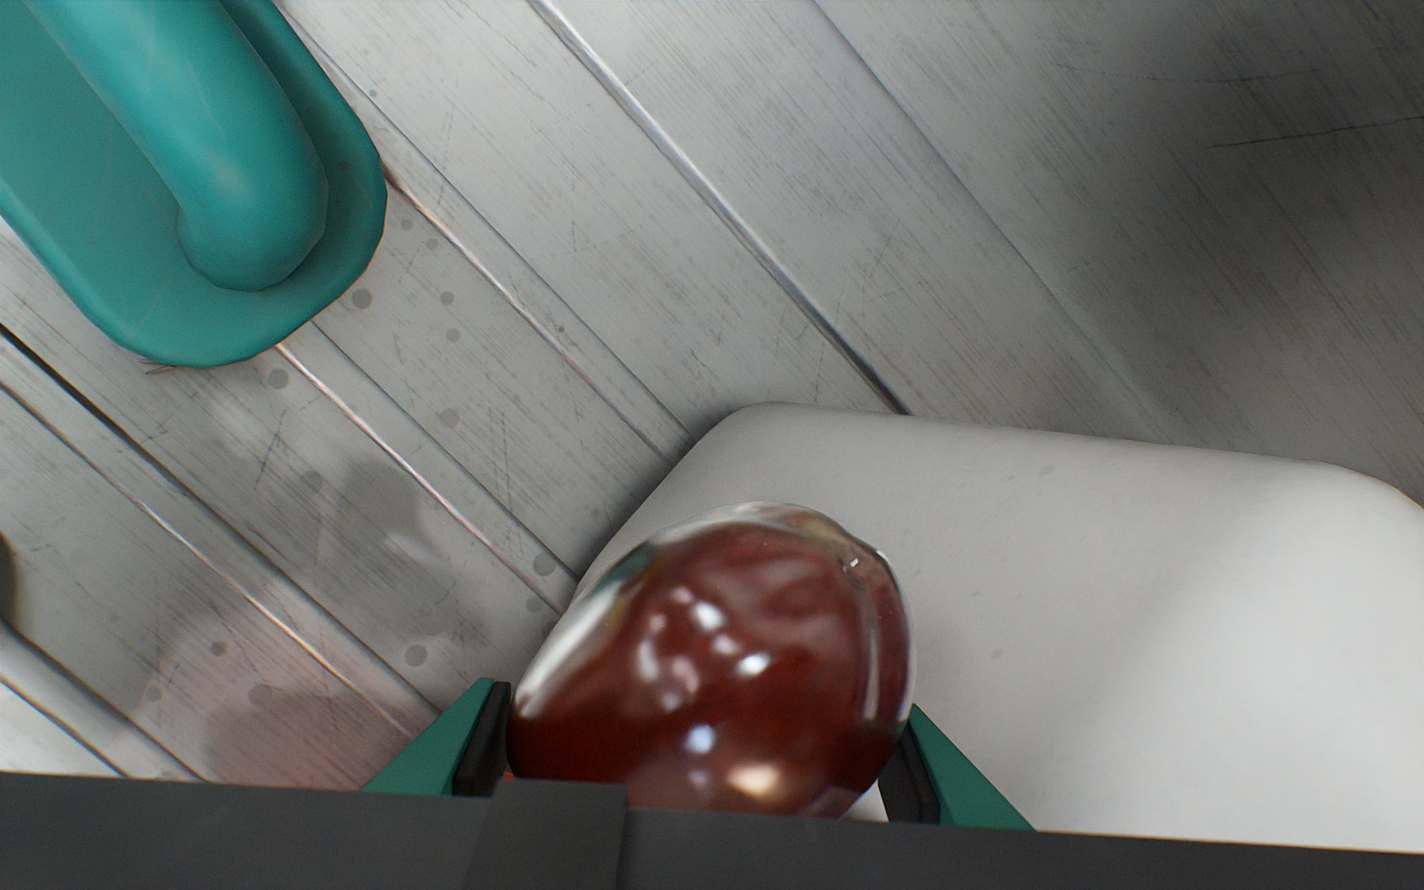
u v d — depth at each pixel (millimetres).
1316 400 402
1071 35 353
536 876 80
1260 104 328
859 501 325
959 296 441
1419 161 310
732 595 158
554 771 168
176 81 261
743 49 410
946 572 285
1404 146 310
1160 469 267
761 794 160
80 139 309
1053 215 418
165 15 260
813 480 346
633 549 167
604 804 90
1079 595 254
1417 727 221
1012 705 246
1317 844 216
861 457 340
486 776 169
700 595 158
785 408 393
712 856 86
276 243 285
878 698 162
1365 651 226
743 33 410
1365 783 219
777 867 85
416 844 85
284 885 79
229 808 88
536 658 174
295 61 325
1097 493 272
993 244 445
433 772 155
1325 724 222
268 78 272
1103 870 88
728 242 416
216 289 322
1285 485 244
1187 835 220
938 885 84
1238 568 236
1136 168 376
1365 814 217
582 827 86
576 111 397
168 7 260
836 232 424
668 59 402
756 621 157
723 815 92
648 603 159
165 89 261
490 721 175
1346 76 305
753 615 157
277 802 90
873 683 161
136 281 315
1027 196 419
